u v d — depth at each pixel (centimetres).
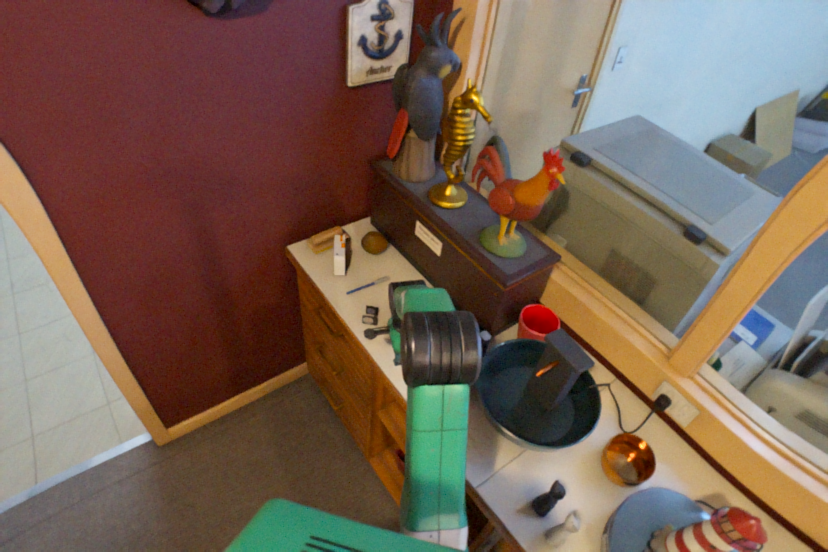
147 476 168.4
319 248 146.6
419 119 123.6
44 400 184.3
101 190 106.1
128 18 87.2
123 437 178.0
